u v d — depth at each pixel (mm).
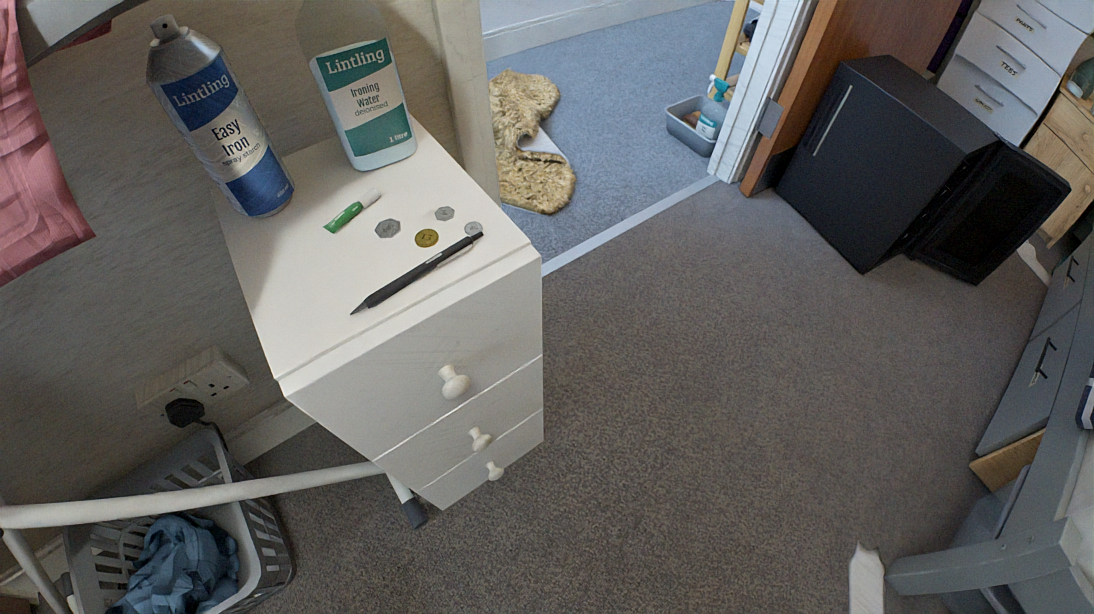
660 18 2074
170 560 605
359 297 367
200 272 534
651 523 824
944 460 889
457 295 372
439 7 470
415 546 790
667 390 976
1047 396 722
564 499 846
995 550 529
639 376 993
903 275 1187
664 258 1186
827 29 872
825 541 803
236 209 400
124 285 473
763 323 1080
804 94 1032
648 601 750
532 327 493
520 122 1291
